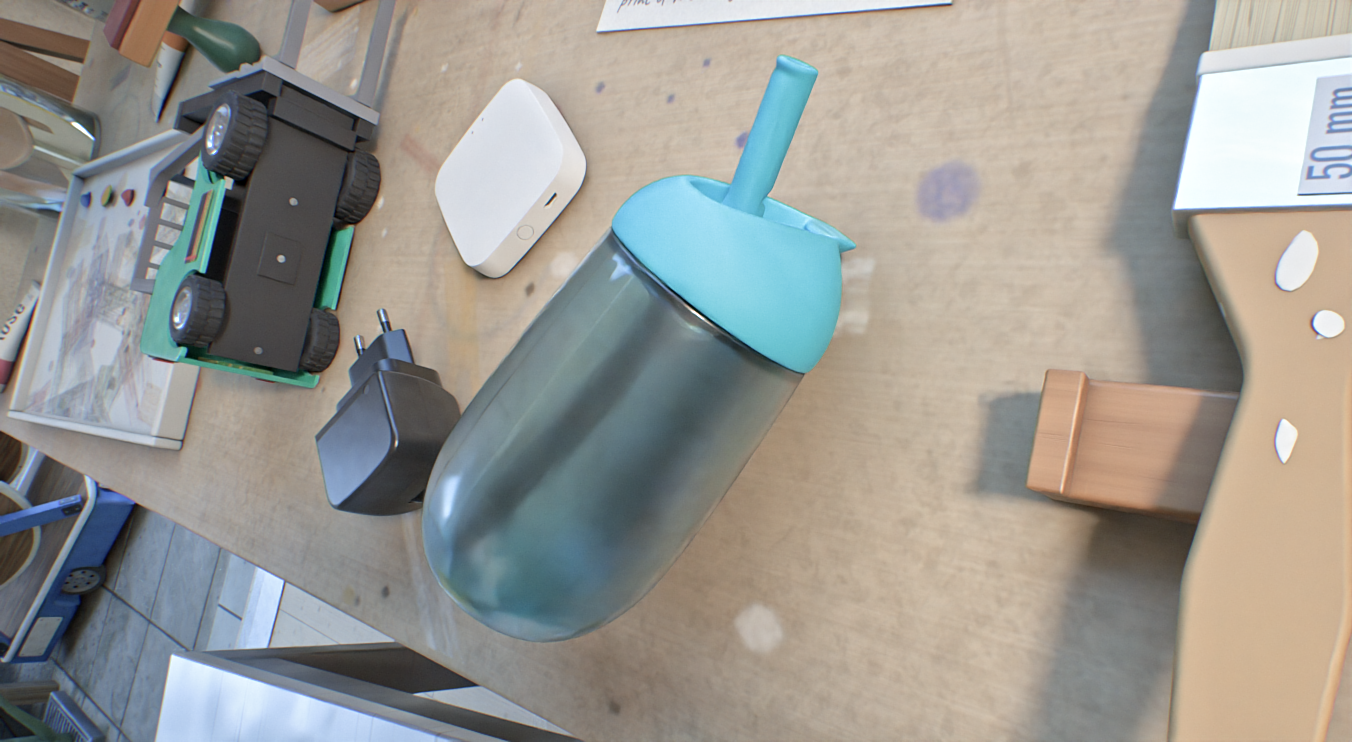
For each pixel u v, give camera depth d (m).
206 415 0.442
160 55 0.568
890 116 0.221
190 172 0.505
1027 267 0.191
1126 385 0.159
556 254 0.293
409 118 0.374
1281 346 0.138
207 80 0.541
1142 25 0.186
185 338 0.325
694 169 0.261
